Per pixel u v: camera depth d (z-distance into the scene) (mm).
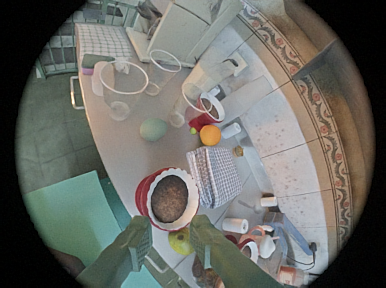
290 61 309
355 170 247
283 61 325
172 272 809
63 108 738
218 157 355
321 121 307
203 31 367
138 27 374
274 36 304
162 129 279
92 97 239
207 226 89
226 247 60
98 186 262
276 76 367
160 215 188
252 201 490
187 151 369
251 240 292
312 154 362
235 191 340
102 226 230
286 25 260
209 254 62
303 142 377
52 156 604
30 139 507
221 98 550
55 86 710
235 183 350
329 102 270
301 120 360
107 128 246
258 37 345
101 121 241
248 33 359
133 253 53
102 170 836
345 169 274
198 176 326
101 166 841
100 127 236
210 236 74
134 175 252
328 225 347
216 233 79
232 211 394
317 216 385
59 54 644
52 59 561
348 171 267
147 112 329
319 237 384
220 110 420
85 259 169
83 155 771
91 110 231
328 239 348
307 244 367
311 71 274
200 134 391
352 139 241
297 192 441
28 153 479
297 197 445
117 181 224
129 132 278
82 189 233
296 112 364
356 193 249
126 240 62
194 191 237
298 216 457
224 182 324
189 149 376
